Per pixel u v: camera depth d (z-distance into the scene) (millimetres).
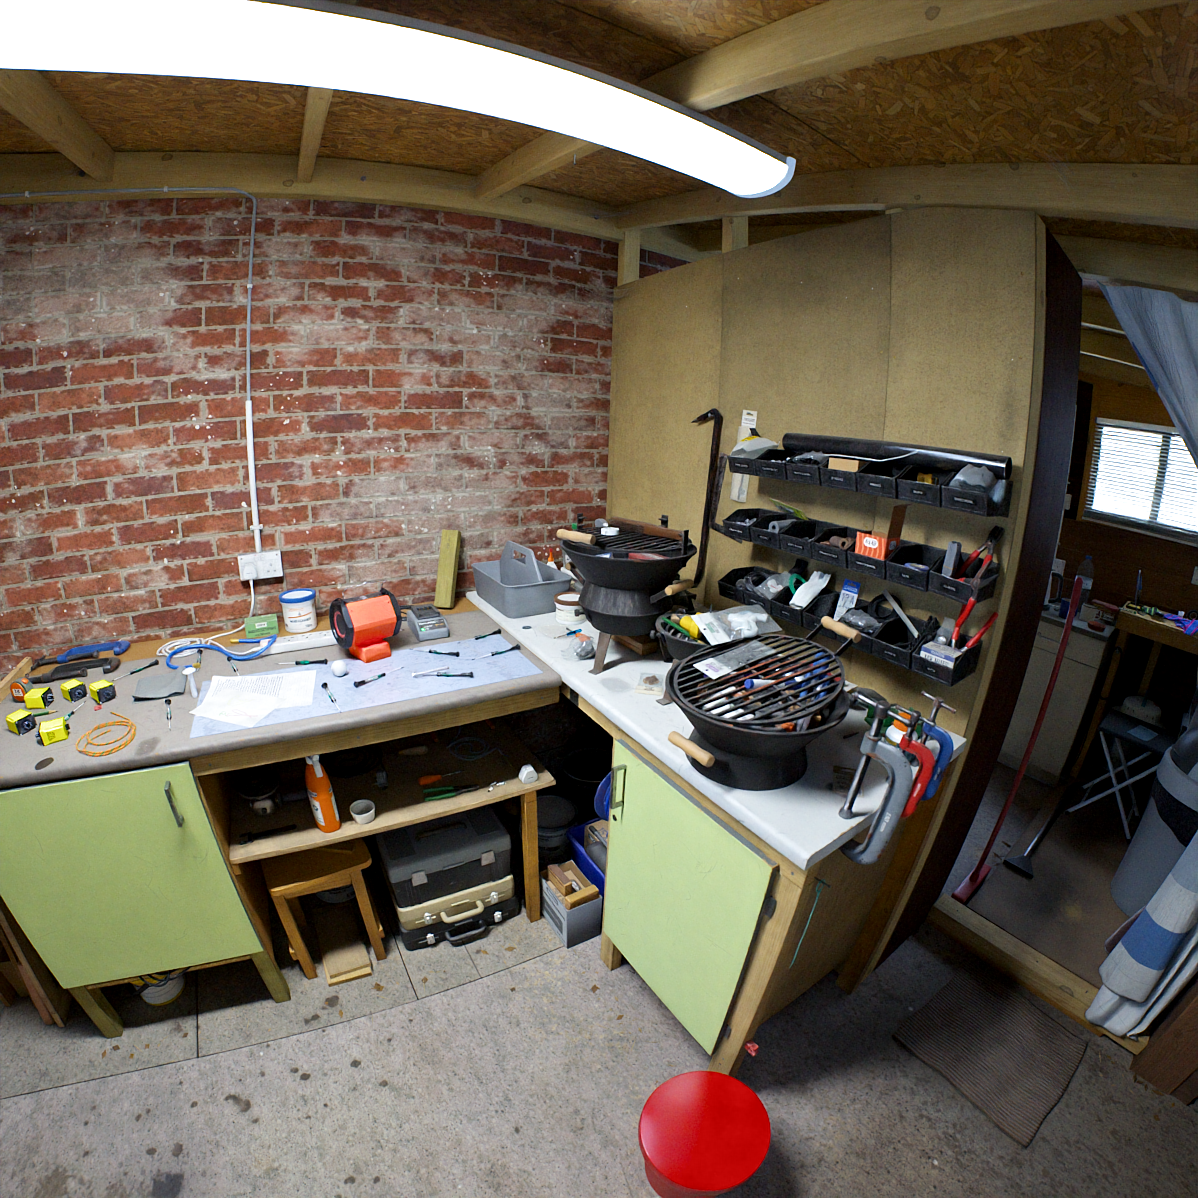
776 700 924
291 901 1507
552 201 1756
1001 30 348
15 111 542
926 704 1181
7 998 934
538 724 2442
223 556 1586
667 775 1127
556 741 2519
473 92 651
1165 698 2012
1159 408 1849
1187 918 821
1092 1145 743
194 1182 709
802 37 527
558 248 1875
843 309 1213
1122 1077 874
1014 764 2473
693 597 1670
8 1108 699
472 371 1863
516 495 2089
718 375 1640
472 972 1475
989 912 1486
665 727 1171
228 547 1586
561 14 614
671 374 1831
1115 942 1168
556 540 2234
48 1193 580
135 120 840
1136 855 1336
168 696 1168
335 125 1080
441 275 1696
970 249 894
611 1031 1297
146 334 1258
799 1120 993
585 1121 1026
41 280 1025
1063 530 2413
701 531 1822
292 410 1581
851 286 1176
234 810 1277
